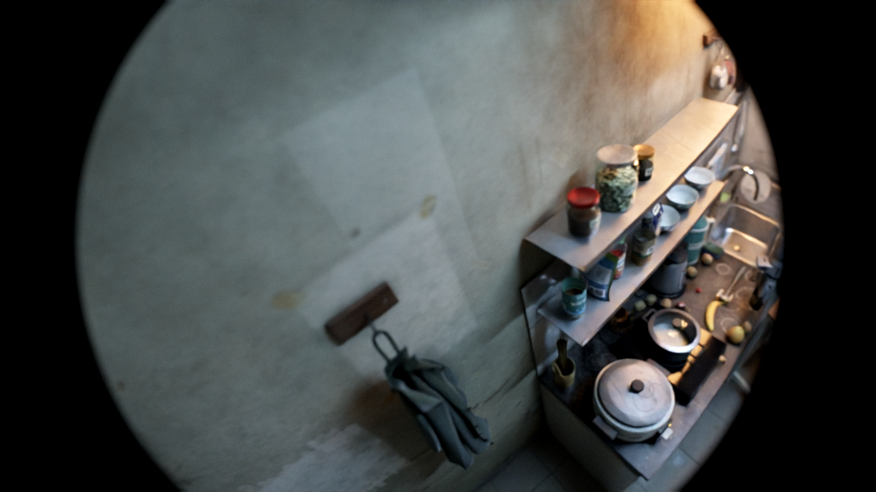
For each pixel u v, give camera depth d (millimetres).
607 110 767
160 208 367
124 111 301
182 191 375
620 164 661
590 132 766
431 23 450
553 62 605
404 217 579
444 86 507
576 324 912
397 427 886
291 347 570
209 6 304
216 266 438
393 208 558
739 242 1529
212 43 325
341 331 594
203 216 401
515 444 1597
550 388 1228
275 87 383
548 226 789
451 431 725
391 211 558
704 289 1276
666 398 886
